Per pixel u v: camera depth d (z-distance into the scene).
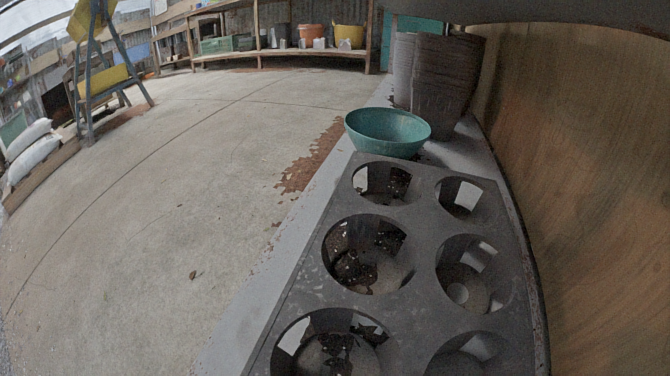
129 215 0.524
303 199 0.418
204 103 1.325
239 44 2.151
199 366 0.178
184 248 0.465
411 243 0.278
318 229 0.281
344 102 1.262
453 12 0.604
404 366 0.153
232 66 2.534
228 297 0.386
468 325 0.178
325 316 0.211
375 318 0.193
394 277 0.295
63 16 1.011
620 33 0.104
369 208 0.312
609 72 0.155
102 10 0.631
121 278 0.361
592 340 0.119
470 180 0.373
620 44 0.112
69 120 1.503
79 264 0.344
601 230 0.177
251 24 2.675
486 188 0.352
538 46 0.378
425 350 0.164
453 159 0.547
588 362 0.105
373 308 0.201
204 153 0.810
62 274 0.294
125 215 0.522
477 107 0.927
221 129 0.980
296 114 1.106
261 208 0.589
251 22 2.656
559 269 0.254
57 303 0.224
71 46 1.450
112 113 1.465
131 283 0.359
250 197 0.621
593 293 0.156
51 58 1.154
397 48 0.720
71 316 0.224
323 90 1.456
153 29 2.999
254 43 2.159
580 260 0.208
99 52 1.003
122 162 0.764
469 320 0.182
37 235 0.344
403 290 0.216
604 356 0.084
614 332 0.089
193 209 0.570
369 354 0.212
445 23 2.031
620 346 0.068
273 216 0.569
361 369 0.197
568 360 0.142
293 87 1.522
